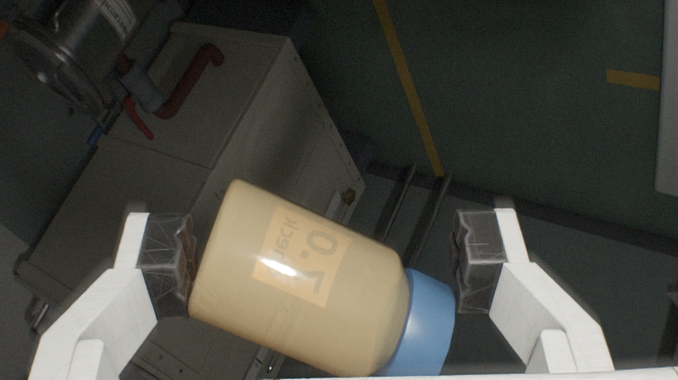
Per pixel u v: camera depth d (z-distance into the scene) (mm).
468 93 2079
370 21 2041
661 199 1997
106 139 2157
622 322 2070
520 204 2431
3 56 1919
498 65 1894
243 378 2201
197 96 2082
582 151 2016
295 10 2120
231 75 2066
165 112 1952
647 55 1567
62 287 1872
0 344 2101
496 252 139
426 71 2100
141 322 140
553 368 118
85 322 122
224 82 2062
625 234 2207
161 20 2421
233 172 1949
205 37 2235
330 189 2432
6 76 1942
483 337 2234
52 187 2167
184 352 1926
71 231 1995
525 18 1688
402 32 2001
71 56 1496
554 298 130
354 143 2681
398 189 2708
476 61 1931
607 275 2168
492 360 2181
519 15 1690
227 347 2098
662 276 2089
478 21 1789
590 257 2224
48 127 2108
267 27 2136
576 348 121
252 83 2002
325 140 2336
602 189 2123
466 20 1810
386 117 2470
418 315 141
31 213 2116
